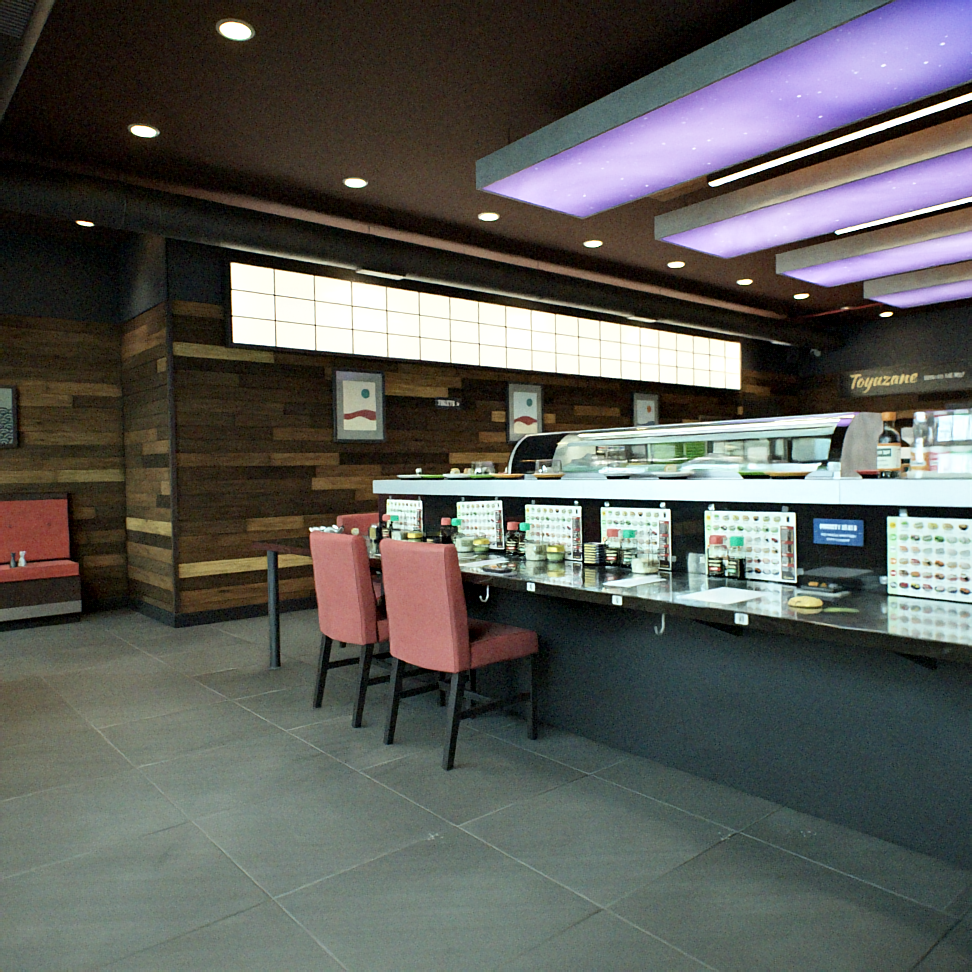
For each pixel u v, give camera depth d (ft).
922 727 7.138
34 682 13.756
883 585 7.364
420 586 9.568
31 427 19.847
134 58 11.542
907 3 8.890
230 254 19.164
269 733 10.826
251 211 17.298
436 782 9.014
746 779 8.553
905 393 33.190
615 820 7.960
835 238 21.523
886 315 33.045
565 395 26.775
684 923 6.149
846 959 5.668
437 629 9.485
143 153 14.956
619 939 5.959
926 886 6.616
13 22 8.548
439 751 10.003
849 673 7.643
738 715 8.607
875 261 20.339
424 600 9.553
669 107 11.361
